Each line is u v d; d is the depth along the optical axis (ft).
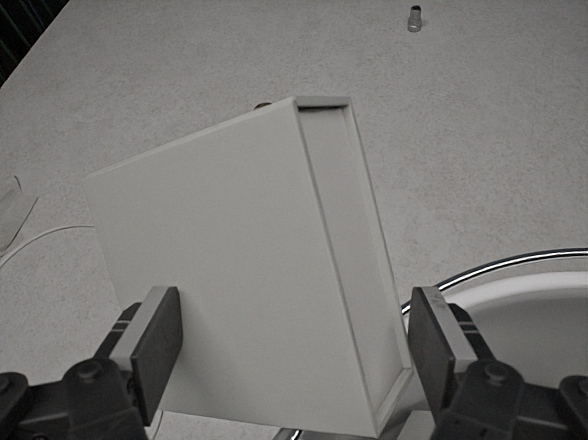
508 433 0.237
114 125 2.227
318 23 2.419
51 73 2.527
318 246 0.355
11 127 2.339
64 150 2.189
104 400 0.284
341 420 0.384
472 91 2.033
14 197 2.022
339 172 0.405
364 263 0.420
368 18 2.388
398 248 1.689
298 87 2.186
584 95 1.941
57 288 1.795
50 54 2.627
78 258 1.855
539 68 2.055
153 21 2.640
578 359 0.843
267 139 0.356
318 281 0.363
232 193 0.387
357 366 0.363
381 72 2.166
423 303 0.402
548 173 1.765
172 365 0.425
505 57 2.117
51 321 1.723
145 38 2.563
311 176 0.346
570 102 1.931
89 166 2.110
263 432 1.425
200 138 0.392
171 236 0.440
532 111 1.932
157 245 0.454
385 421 0.390
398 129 1.975
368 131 1.991
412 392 1.012
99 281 1.786
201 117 2.170
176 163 0.413
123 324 0.395
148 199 0.445
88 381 0.300
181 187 0.417
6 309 1.776
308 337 0.381
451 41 2.218
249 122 0.361
